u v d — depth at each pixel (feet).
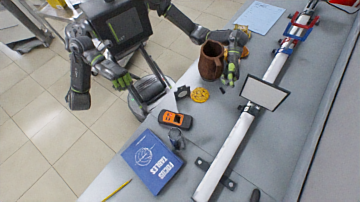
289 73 2.721
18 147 5.651
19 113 6.368
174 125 2.385
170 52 7.145
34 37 8.124
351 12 3.263
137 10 2.693
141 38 3.113
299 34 2.936
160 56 7.089
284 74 2.722
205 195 1.863
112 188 2.134
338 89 2.349
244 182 2.011
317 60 2.790
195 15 8.261
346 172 1.388
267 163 2.088
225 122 2.419
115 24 2.628
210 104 2.592
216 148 2.248
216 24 7.749
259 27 3.315
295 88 2.572
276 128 2.295
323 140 1.967
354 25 2.976
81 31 2.459
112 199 2.071
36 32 7.674
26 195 4.854
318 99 2.443
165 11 2.901
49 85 6.939
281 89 1.676
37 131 5.884
